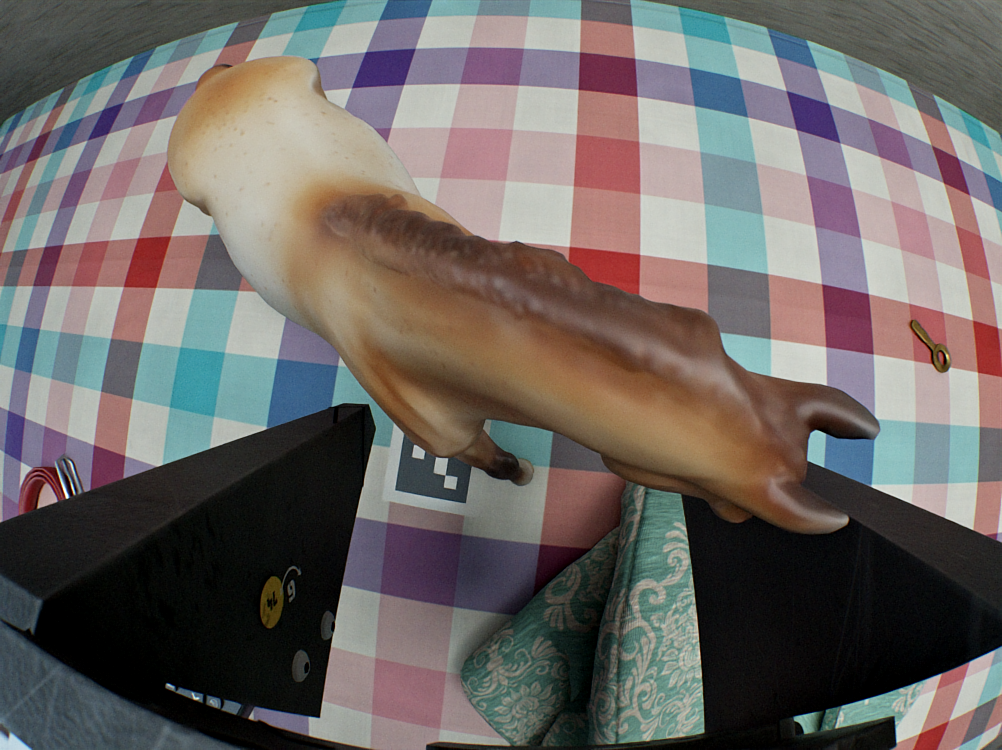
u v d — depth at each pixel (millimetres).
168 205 239
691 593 139
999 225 197
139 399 216
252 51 261
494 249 58
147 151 252
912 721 146
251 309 219
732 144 218
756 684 59
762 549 68
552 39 239
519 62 237
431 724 176
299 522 73
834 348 194
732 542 80
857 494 55
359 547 194
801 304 200
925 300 194
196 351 218
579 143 223
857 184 209
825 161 213
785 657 54
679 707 133
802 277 202
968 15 175
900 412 185
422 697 179
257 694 52
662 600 137
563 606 165
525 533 191
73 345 228
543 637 166
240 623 51
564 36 239
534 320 54
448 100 234
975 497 169
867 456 183
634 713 120
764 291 202
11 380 230
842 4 243
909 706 133
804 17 275
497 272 56
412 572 191
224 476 55
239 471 58
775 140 217
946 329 189
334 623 83
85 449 214
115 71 284
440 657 182
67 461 208
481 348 60
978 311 189
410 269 66
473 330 60
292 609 68
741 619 70
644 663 128
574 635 159
